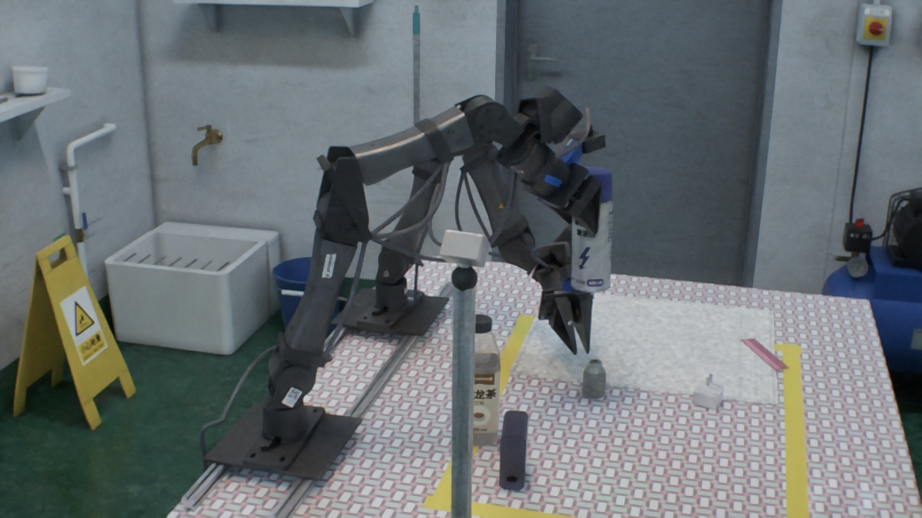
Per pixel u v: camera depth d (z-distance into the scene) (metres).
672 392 1.829
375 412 1.757
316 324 1.533
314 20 3.723
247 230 4.055
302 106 3.853
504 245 1.949
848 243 3.271
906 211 3.244
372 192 3.912
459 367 1.098
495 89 3.666
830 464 1.604
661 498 1.518
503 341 2.031
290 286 3.764
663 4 3.615
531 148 1.534
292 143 3.915
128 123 3.889
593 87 3.779
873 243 3.543
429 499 1.512
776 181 3.549
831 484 1.549
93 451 3.083
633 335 2.053
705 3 3.580
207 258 4.016
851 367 1.931
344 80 3.779
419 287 2.288
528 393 1.829
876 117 3.390
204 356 3.720
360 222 1.483
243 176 4.012
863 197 3.496
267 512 1.472
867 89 3.331
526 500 1.513
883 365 1.939
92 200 3.700
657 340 2.032
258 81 3.857
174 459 3.057
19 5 3.148
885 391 1.838
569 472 1.586
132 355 3.715
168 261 4.062
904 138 3.392
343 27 3.708
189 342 3.742
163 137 4.032
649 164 3.833
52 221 3.465
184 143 4.020
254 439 1.614
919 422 3.301
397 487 1.542
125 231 3.950
